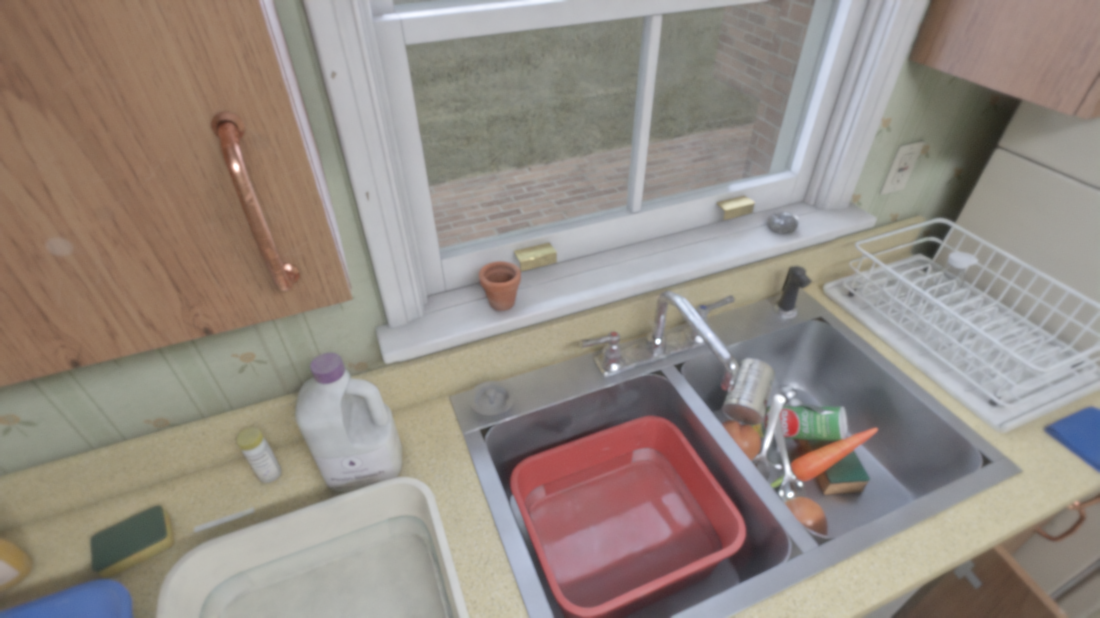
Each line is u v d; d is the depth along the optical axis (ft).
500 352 3.467
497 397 3.466
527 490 3.409
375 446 2.812
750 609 2.540
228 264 1.478
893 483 3.662
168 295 1.466
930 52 3.254
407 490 2.585
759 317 4.023
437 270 3.170
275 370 2.988
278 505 2.950
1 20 1.034
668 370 3.639
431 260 3.114
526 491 3.400
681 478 3.496
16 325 1.365
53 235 1.279
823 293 4.243
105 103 1.169
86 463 2.799
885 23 3.167
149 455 2.917
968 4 3.007
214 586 2.432
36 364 1.441
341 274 1.625
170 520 2.877
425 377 3.348
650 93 3.025
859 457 3.814
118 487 2.964
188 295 1.487
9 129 1.134
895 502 3.560
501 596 2.592
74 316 1.406
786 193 3.917
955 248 4.265
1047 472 3.062
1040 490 2.980
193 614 2.318
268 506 2.946
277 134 1.333
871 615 4.551
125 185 1.274
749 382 3.720
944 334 3.475
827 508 3.532
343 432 2.678
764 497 2.948
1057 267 3.669
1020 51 2.844
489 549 2.761
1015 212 3.816
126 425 2.839
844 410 4.013
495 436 3.360
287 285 1.442
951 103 3.805
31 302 1.347
